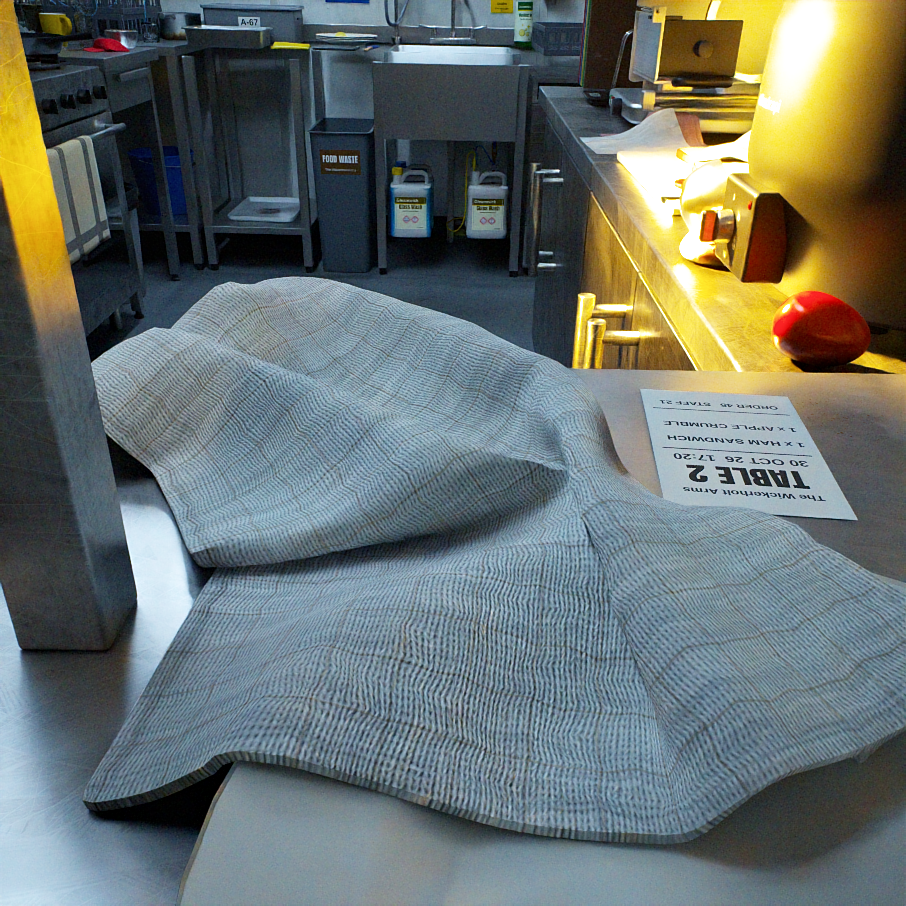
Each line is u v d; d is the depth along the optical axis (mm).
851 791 236
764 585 275
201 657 278
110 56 2937
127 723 255
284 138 4217
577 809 224
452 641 258
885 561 342
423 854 211
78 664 283
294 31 3691
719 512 308
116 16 3438
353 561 326
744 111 1660
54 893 213
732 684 233
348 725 228
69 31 3140
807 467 406
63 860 221
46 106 2476
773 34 709
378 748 225
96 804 230
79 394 260
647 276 964
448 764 227
